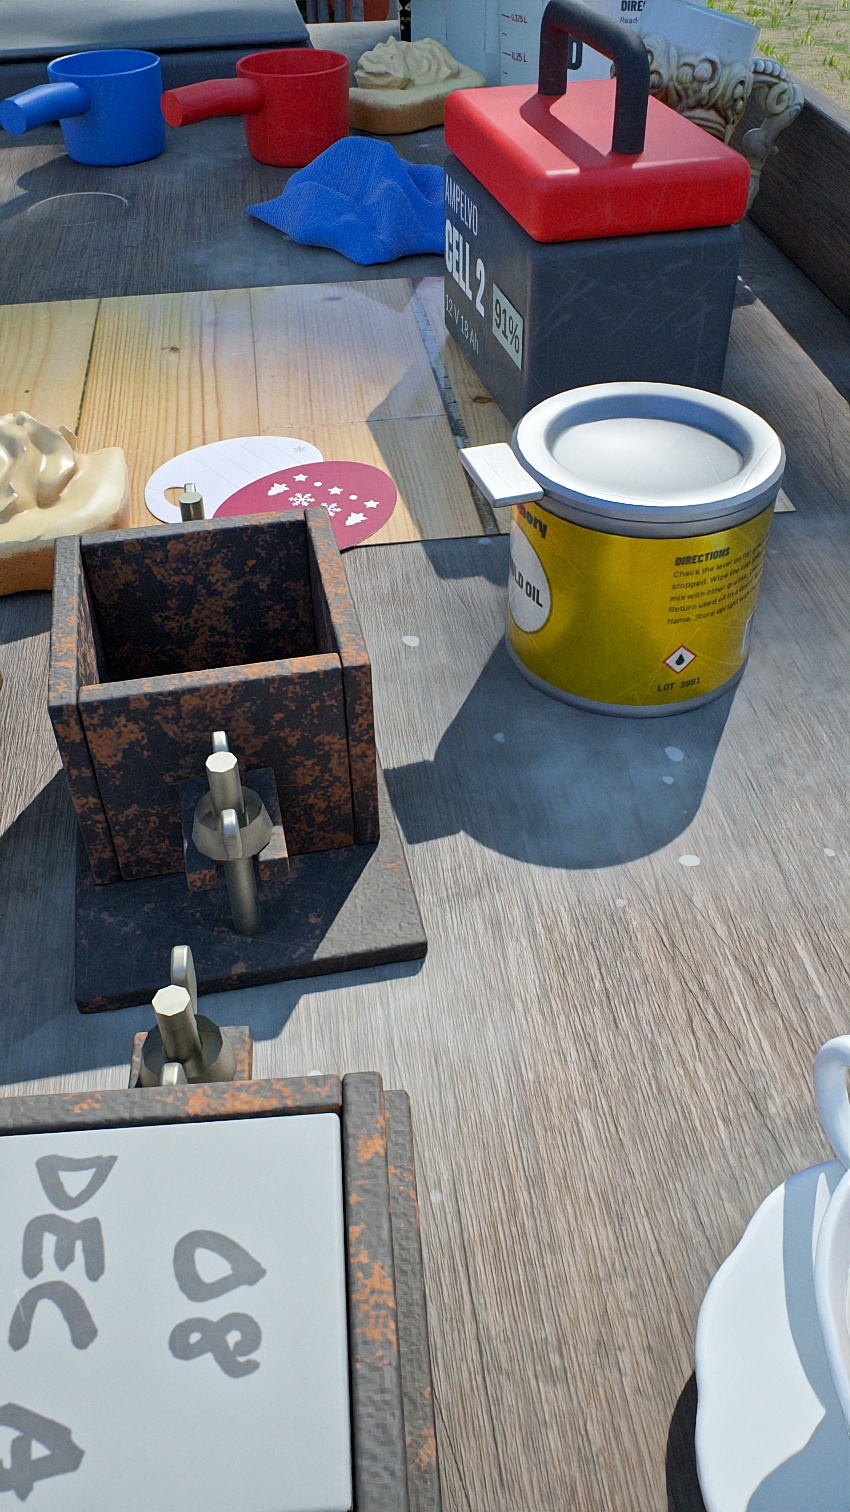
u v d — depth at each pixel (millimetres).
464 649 473
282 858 329
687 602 410
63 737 334
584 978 355
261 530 396
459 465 577
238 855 315
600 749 429
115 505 500
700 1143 315
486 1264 292
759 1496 241
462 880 384
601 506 389
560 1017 345
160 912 365
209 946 355
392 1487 186
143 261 783
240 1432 192
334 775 363
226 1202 222
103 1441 191
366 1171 226
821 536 531
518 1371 274
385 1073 332
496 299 582
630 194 517
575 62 773
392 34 1263
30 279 763
